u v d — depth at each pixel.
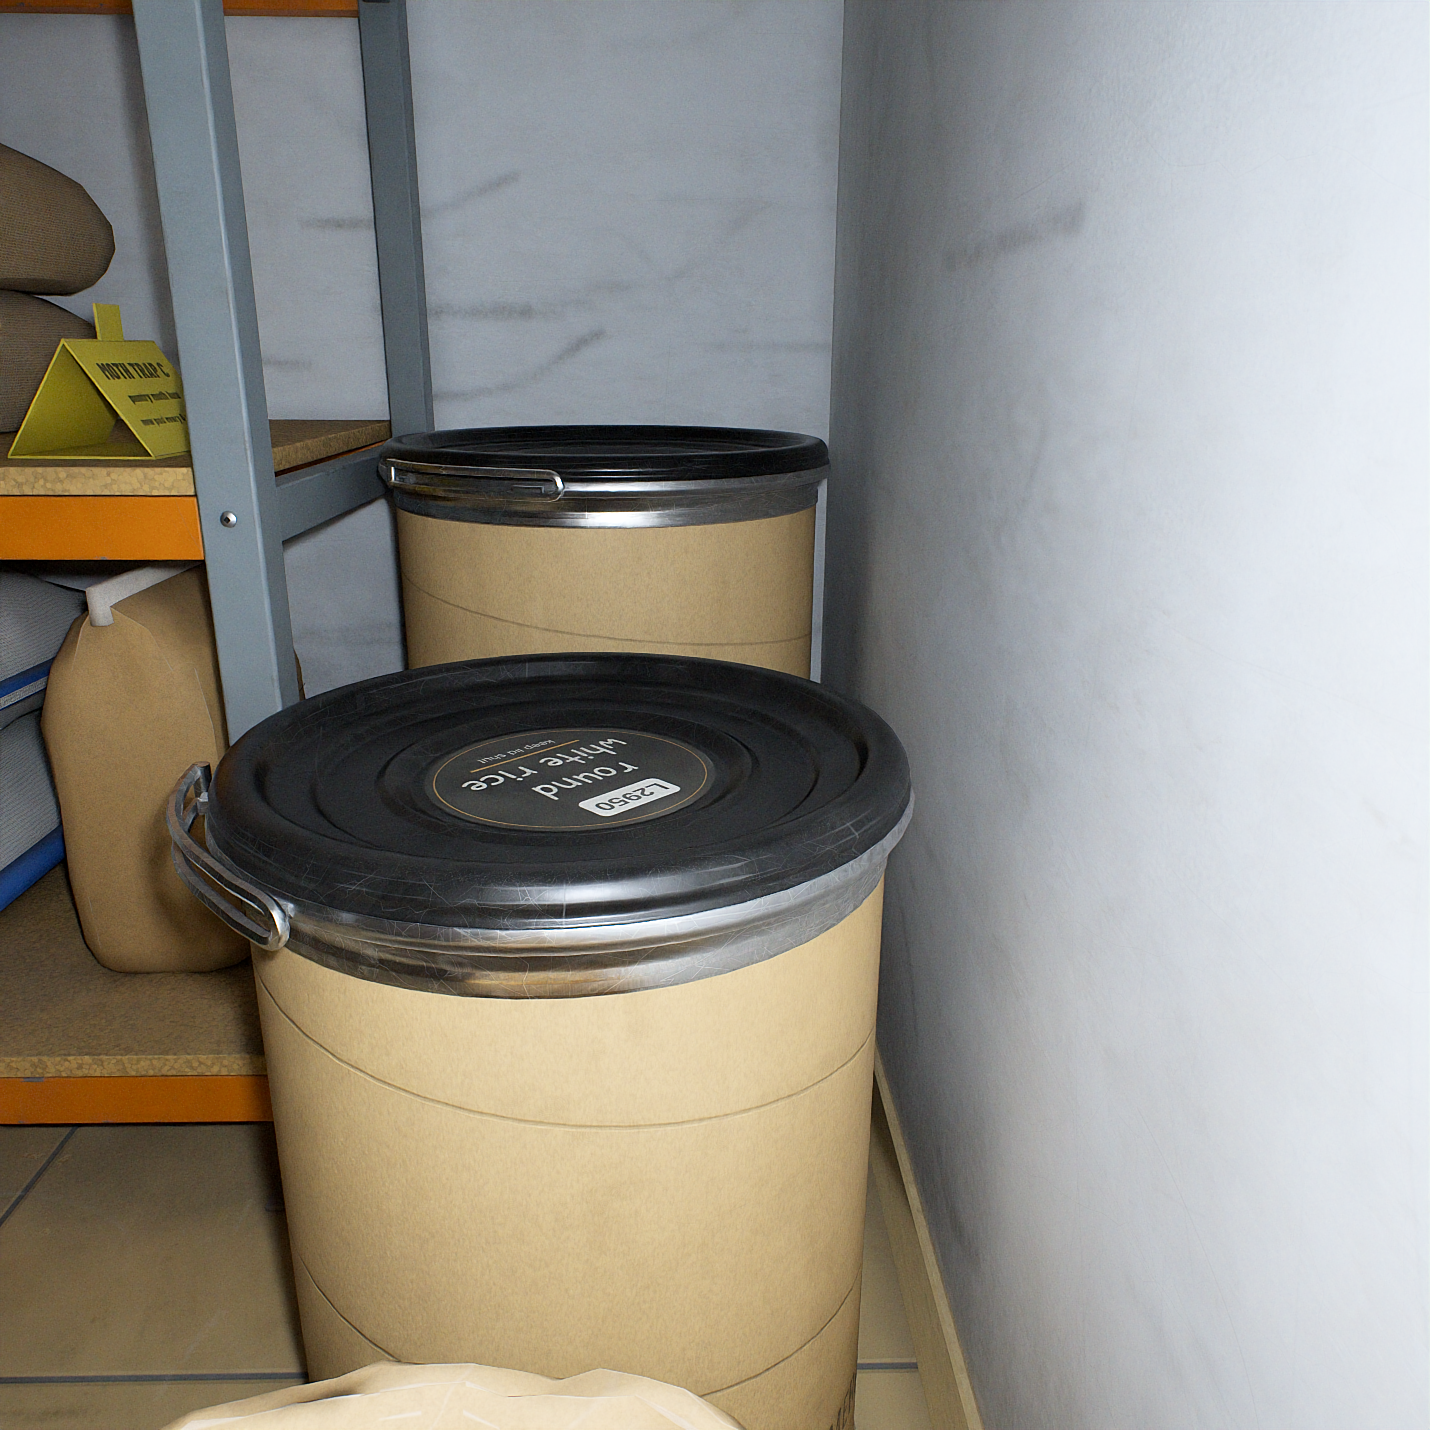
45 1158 0.854
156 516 0.667
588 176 1.082
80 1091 0.785
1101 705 0.399
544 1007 0.392
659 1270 0.435
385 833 0.447
